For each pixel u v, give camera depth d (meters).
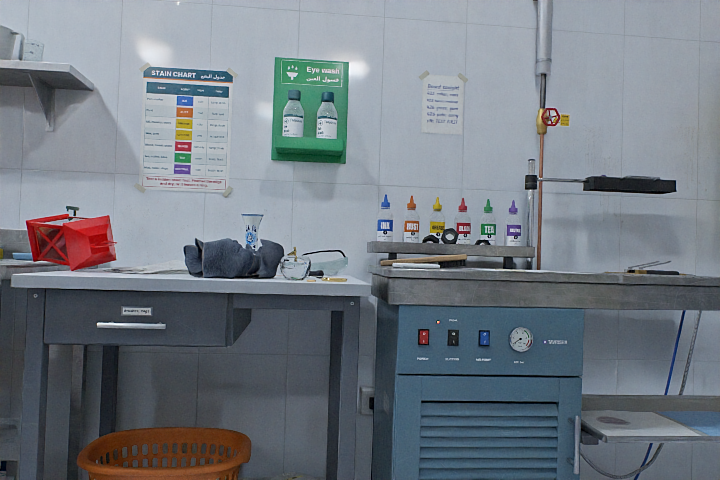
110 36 1.930
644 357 2.096
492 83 2.060
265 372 1.958
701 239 2.128
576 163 2.085
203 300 1.361
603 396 1.819
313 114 1.985
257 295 1.376
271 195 1.973
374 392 1.947
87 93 1.918
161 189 1.935
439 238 1.888
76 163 1.910
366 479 1.985
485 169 2.051
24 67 1.707
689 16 2.141
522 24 2.075
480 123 2.052
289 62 1.980
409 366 1.403
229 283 1.339
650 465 1.912
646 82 2.119
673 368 2.106
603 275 1.447
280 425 1.960
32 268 1.443
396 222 2.014
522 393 1.430
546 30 2.020
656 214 2.112
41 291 1.326
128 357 1.914
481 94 2.055
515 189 2.060
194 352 1.936
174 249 1.936
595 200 2.090
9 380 1.875
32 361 1.321
